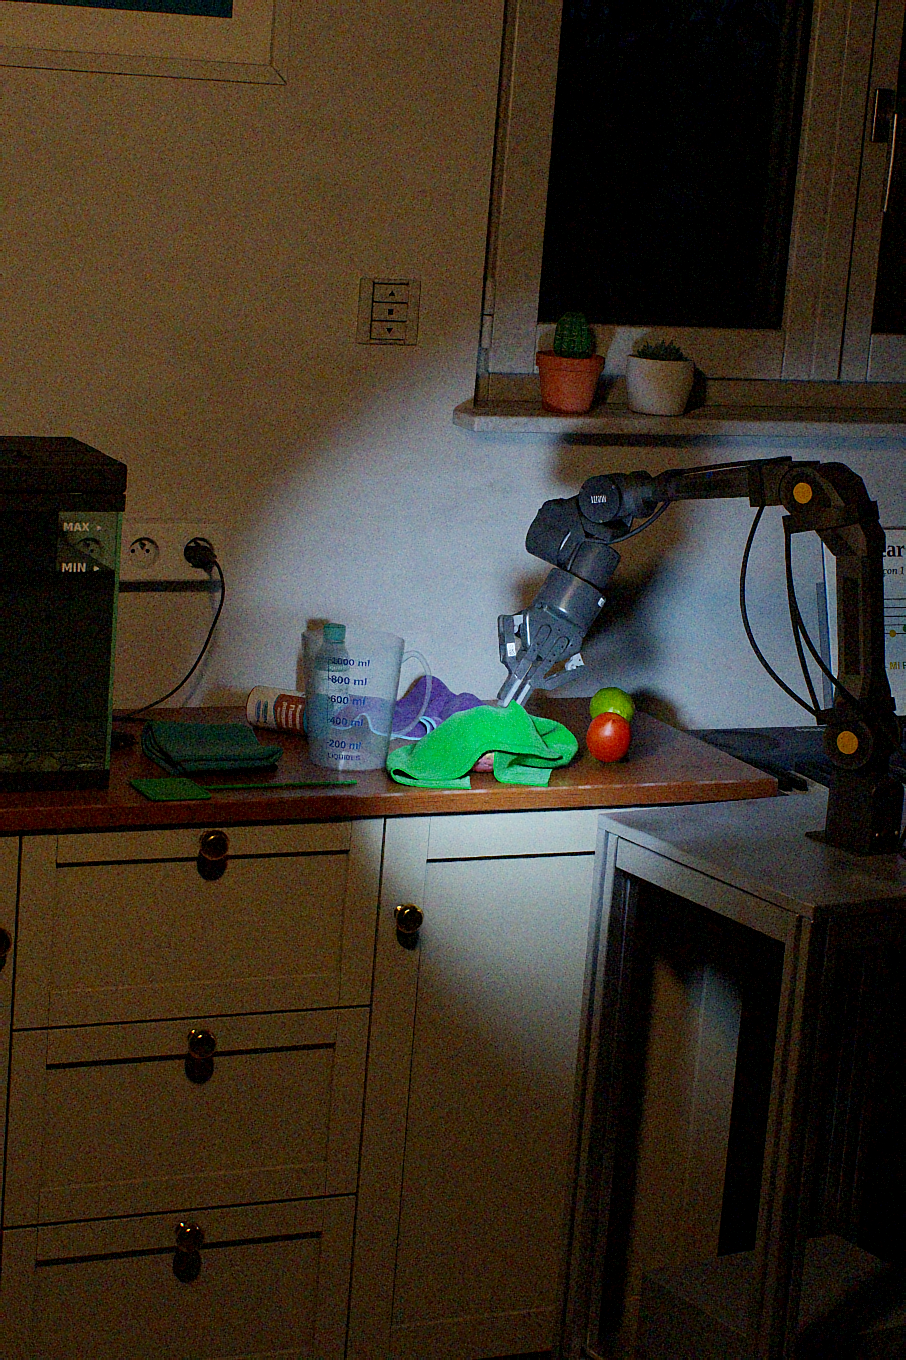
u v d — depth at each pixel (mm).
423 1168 3622
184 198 3695
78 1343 3482
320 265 3787
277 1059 3507
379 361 3849
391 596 3929
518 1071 3647
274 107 3717
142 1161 3464
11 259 3623
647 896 3668
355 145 3771
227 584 3830
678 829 3489
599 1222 3618
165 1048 3436
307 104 3734
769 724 4214
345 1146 3561
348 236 3794
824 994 3254
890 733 3416
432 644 3969
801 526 3424
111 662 3364
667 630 4112
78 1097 3413
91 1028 3392
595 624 4064
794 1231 3311
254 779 3485
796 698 3473
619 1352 3640
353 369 3837
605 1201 3616
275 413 3806
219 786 3426
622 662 4094
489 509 3960
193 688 3843
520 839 3568
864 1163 3840
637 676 4109
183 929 3421
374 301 3825
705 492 3515
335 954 3508
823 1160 3850
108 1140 3441
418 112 3796
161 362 3729
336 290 3804
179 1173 3487
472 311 3887
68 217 3640
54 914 3352
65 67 3580
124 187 3661
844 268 4141
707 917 3710
